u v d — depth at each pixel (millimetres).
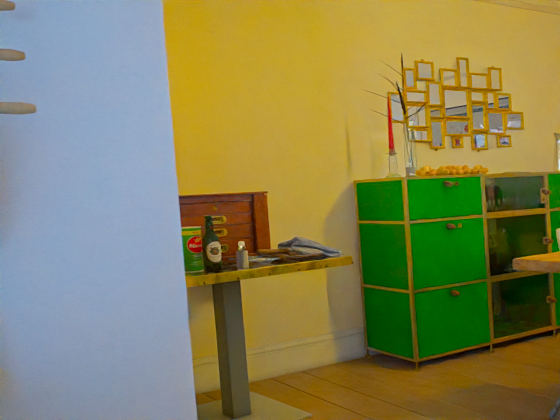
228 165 2886
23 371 1405
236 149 2907
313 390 2762
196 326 2808
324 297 3167
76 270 1464
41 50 1422
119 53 1514
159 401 1570
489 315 3226
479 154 3744
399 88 3133
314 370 3072
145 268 1550
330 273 3186
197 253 2096
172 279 1586
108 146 1501
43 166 1425
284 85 3039
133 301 1535
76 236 1464
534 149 4005
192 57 2792
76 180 1463
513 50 3896
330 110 3181
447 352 3073
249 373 2922
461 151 3666
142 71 1544
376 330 3189
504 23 3853
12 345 1393
